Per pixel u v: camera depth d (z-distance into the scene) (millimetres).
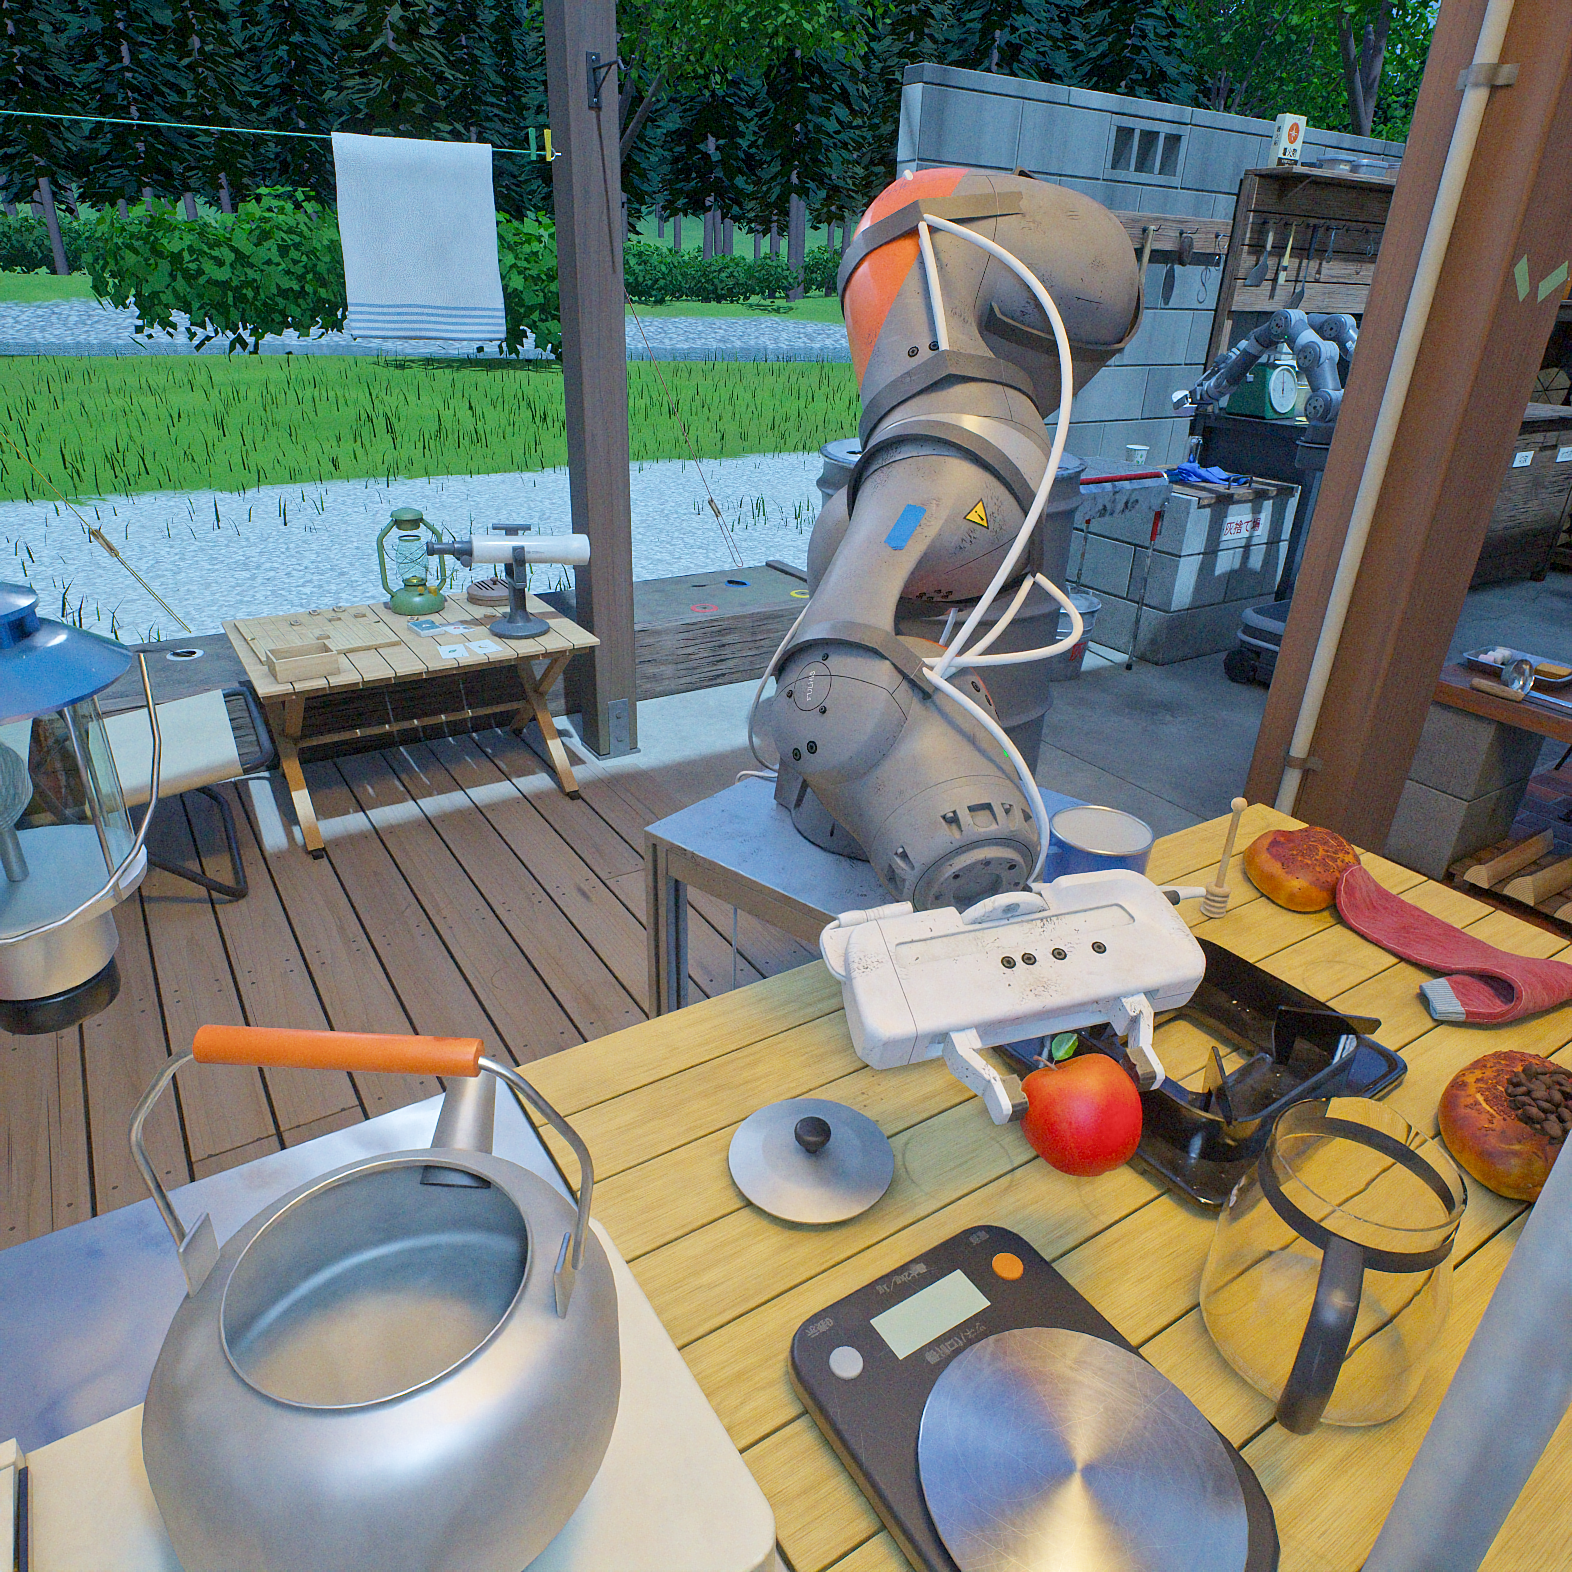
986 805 609
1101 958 574
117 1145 1603
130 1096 1697
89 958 448
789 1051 729
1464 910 926
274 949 2070
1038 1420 467
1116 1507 434
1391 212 956
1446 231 910
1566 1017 792
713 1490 396
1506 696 2232
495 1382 312
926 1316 521
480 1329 398
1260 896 938
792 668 665
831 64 44817
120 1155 1585
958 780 614
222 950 2061
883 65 48635
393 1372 381
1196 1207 616
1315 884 903
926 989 551
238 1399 302
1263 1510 444
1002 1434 460
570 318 2484
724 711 3299
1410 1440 495
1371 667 1059
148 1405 321
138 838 413
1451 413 950
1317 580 1088
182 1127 1652
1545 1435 185
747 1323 539
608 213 2391
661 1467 403
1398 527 1009
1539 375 5221
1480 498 1016
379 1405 299
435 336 2374
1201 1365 526
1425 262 924
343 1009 1911
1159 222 3706
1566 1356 175
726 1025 752
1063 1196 620
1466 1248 596
